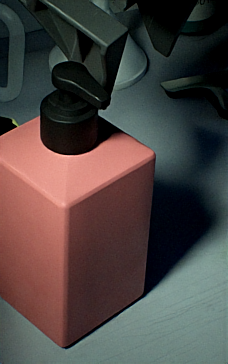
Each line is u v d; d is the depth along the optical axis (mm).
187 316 661
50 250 584
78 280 601
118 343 641
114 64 576
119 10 971
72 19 552
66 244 573
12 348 634
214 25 962
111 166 579
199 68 900
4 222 612
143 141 811
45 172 571
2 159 583
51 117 563
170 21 637
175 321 657
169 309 666
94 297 625
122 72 865
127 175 581
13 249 619
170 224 733
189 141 813
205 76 880
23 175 573
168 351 637
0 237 625
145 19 650
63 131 564
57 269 588
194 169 785
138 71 877
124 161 584
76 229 571
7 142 591
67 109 561
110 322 655
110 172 576
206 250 712
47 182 566
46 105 572
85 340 642
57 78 552
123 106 848
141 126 827
